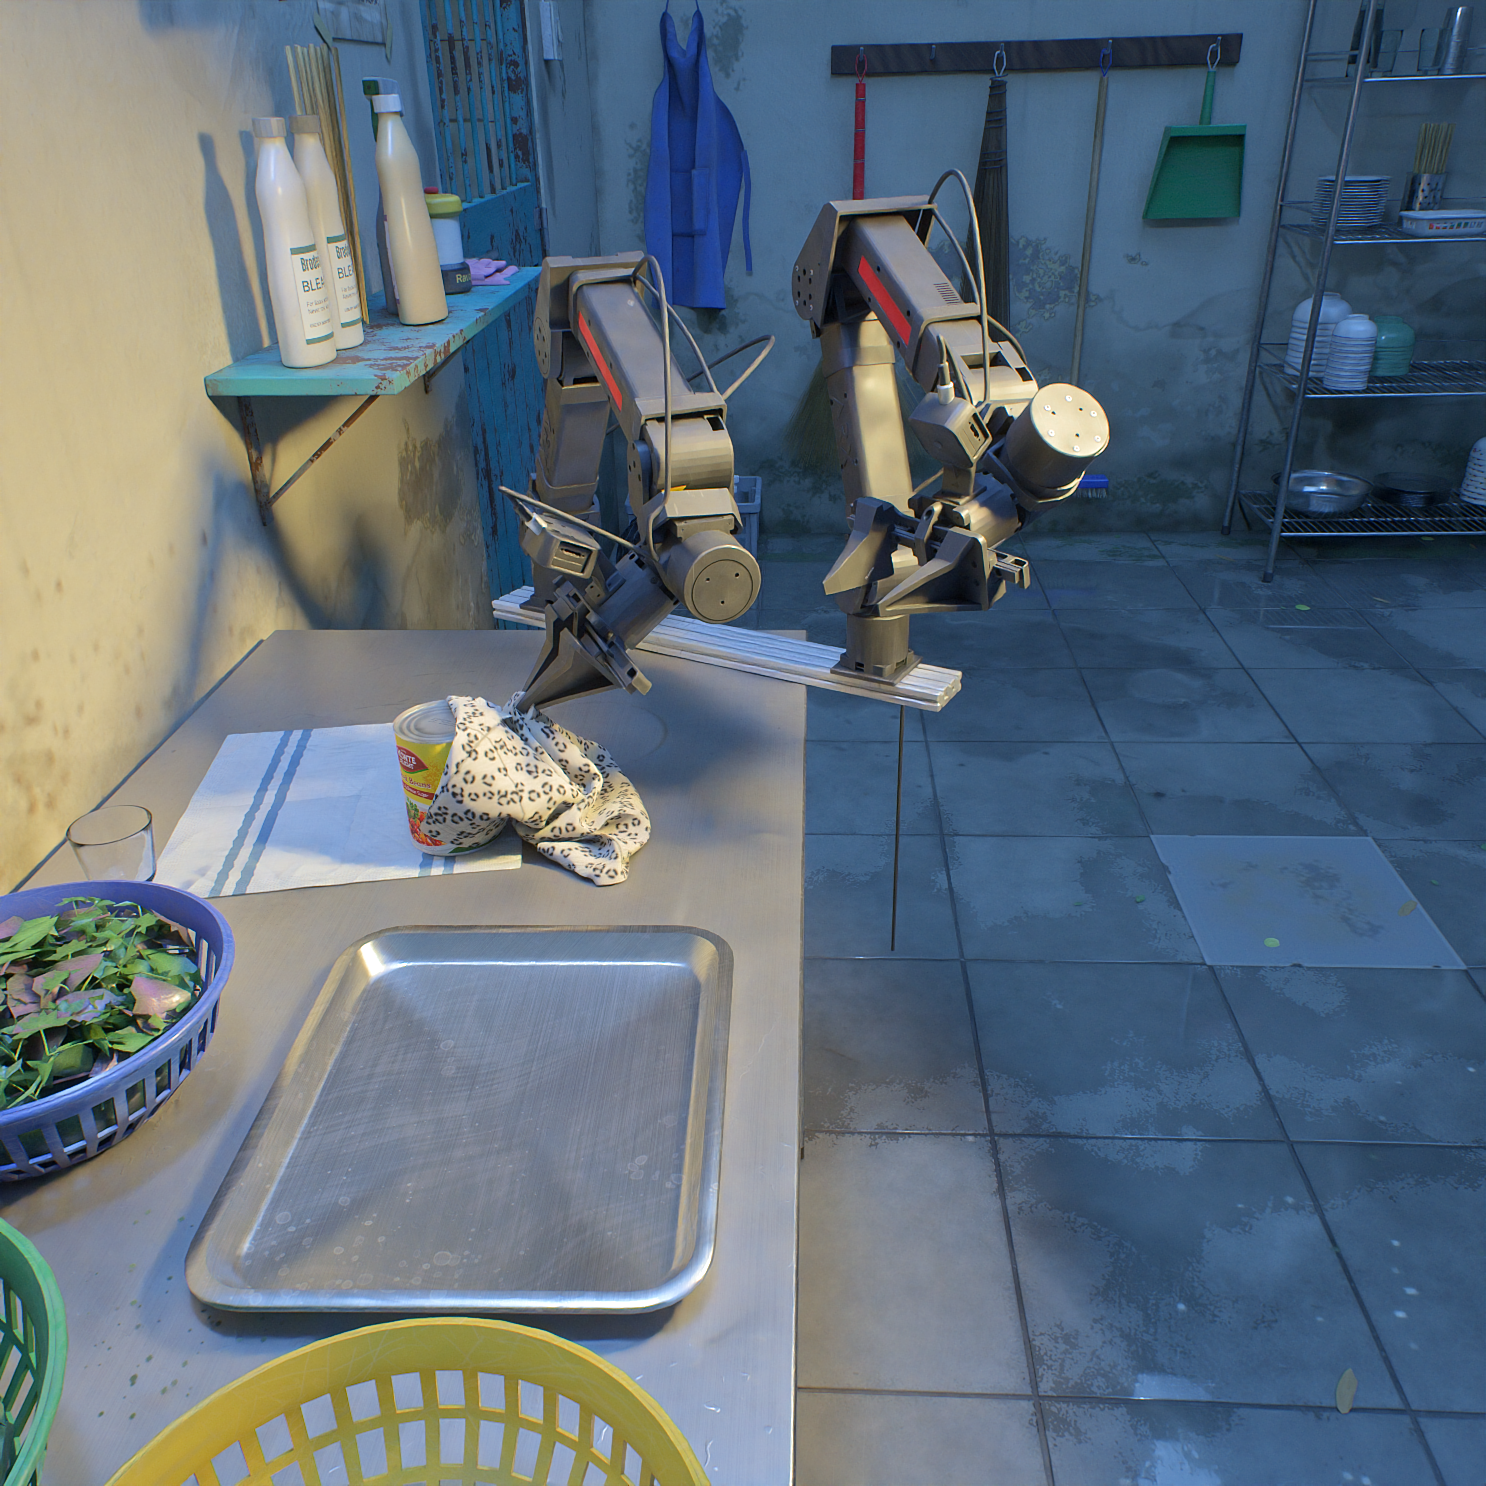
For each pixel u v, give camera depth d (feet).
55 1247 2.279
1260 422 12.990
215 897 3.245
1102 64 11.563
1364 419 12.932
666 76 11.652
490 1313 2.135
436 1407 1.814
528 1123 2.516
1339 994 6.755
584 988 2.885
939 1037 6.507
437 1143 2.474
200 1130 2.523
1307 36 11.339
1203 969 6.959
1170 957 7.062
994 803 8.576
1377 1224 5.422
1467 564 12.450
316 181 4.573
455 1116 2.537
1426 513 12.389
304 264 4.408
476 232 8.100
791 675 4.318
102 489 3.799
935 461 13.315
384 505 6.268
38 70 3.500
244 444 4.735
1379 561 12.581
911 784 8.828
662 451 3.132
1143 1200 5.552
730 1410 1.972
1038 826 8.305
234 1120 2.545
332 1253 2.248
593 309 3.476
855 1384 4.801
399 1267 2.219
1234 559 12.731
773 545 13.393
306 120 4.533
